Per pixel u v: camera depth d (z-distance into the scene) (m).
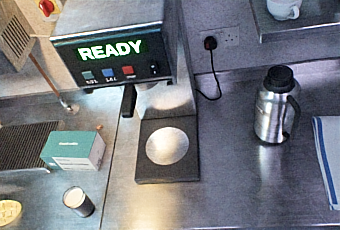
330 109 1.104
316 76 1.216
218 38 1.124
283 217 0.895
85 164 1.095
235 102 1.211
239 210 0.933
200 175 1.035
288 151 1.029
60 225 1.017
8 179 1.185
